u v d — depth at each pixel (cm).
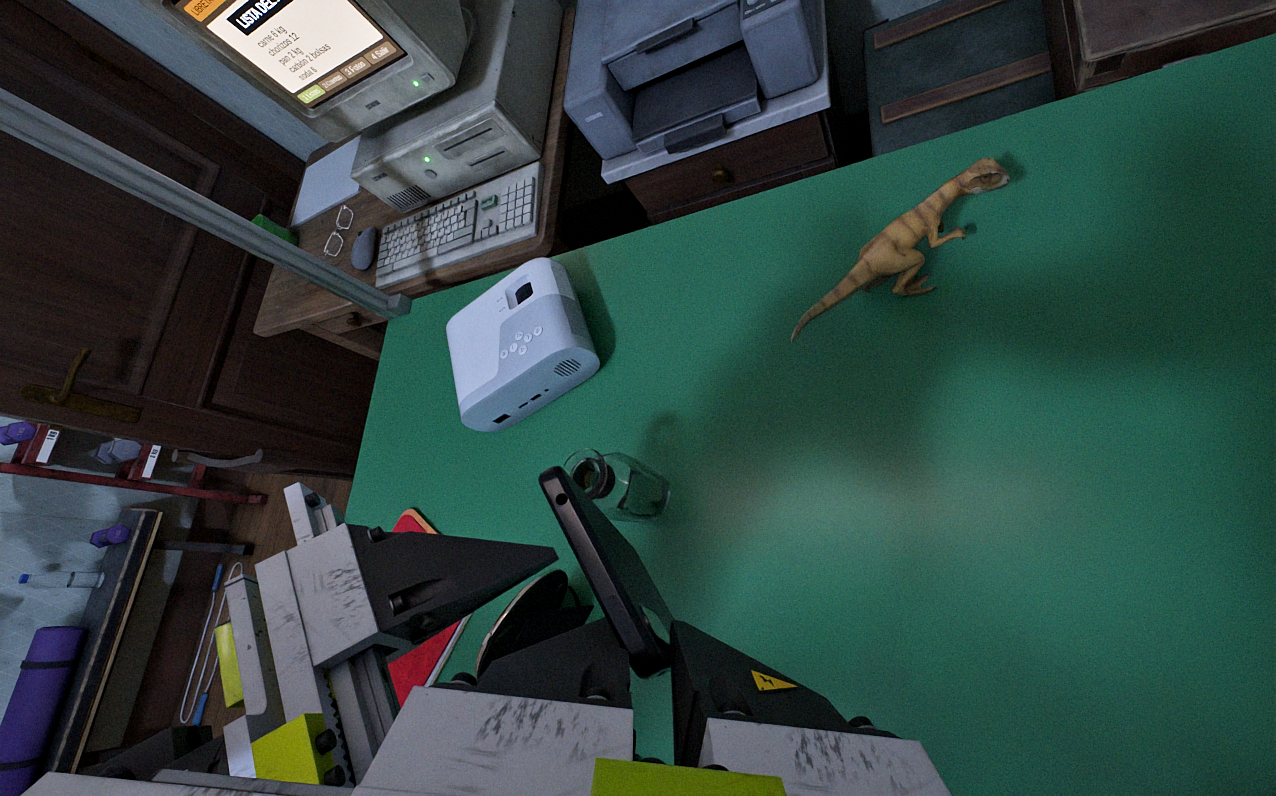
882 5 113.0
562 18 110.6
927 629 42.5
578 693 10.7
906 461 47.0
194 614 244.1
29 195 122.5
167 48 133.6
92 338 128.9
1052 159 48.7
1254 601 34.5
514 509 67.2
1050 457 42.0
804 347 54.9
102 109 136.6
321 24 78.4
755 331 58.2
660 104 94.9
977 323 47.6
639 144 96.1
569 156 117.0
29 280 120.8
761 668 13.3
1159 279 42.1
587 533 14.9
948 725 40.1
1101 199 45.8
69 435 214.2
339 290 85.2
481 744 8.9
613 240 73.2
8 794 177.5
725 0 78.3
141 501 231.8
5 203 119.0
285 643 16.7
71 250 127.6
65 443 212.9
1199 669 34.8
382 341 157.9
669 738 49.6
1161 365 40.4
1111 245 44.4
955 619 41.8
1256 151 41.5
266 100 147.1
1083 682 37.2
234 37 82.2
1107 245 44.5
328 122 96.4
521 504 66.9
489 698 9.8
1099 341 42.8
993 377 45.7
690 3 81.7
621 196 175.1
